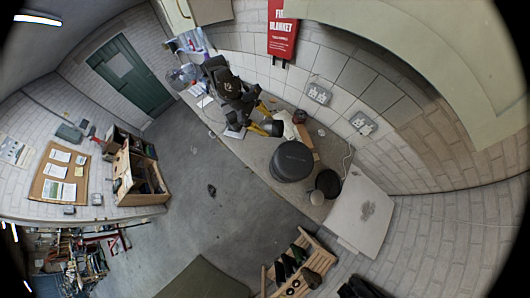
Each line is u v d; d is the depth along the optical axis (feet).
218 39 2.118
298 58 1.424
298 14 0.435
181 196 4.110
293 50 1.308
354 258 1.272
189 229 3.417
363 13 0.206
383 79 0.731
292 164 1.139
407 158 0.914
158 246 2.804
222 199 4.099
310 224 3.445
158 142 5.627
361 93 1.092
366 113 1.214
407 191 1.081
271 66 1.939
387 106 0.877
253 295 2.036
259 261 2.851
